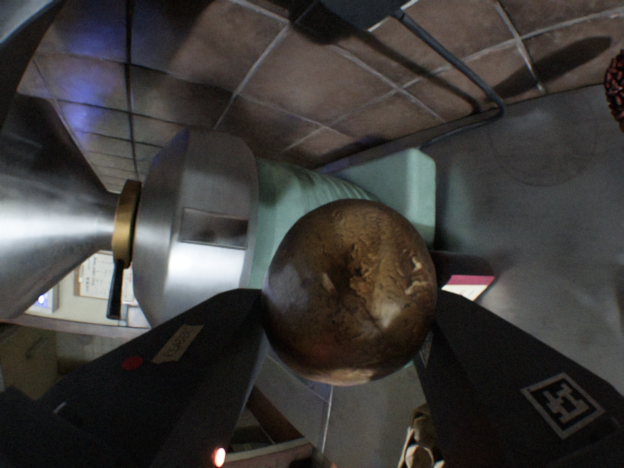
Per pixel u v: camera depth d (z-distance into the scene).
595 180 0.174
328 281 0.065
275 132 0.461
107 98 0.333
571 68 0.163
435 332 0.067
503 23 0.154
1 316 0.131
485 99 0.271
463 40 0.191
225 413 0.056
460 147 0.323
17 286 0.138
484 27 0.167
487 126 0.289
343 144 0.483
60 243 0.168
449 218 0.330
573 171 0.196
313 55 0.255
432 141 0.356
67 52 0.209
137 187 0.224
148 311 0.199
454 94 0.279
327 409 0.467
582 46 0.131
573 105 0.190
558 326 0.193
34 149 0.137
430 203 0.318
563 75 0.178
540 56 0.170
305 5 0.188
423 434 0.284
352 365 0.062
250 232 0.202
